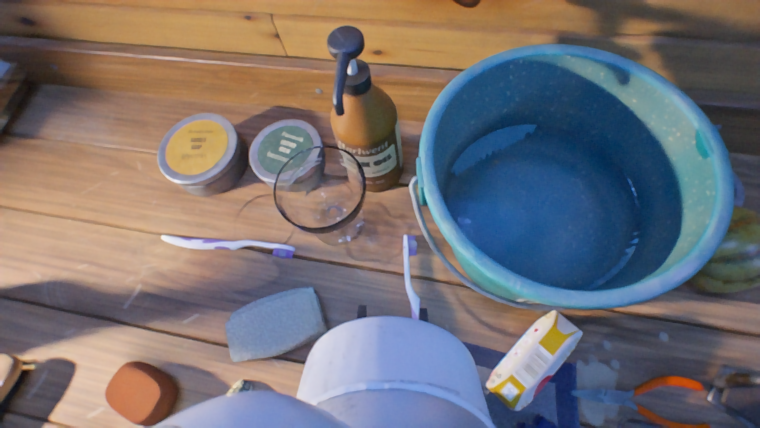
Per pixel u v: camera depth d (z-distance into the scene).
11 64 0.652
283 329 0.445
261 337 0.444
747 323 0.434
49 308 0.530
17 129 0.662
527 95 0.420
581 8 0.396
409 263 0.501
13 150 0.645
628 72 0.361
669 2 0.373
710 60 0.421
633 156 0.404
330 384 0.139
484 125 0.443
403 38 0.476
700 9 0.373
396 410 0.109
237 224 0.548
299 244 0.527
